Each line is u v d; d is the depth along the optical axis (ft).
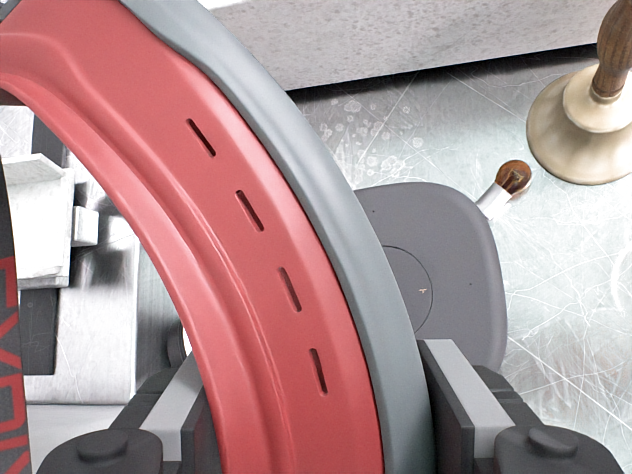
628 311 1.192
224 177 0.263
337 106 1.466
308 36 1.205
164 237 0.260
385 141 1.412
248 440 0.254
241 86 0.266
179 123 0.266
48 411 1.155
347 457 0.258
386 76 1.440
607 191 1.243
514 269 1.272
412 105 1.407
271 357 0.260
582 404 1.187
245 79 0.269
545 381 1.215
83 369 1.266
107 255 1.299
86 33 0.282
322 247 0.265
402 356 0.265
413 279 0.838
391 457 0.259
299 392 0.259
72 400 1.261
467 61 1.331
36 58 0.288
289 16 1.128
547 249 1.259
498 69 1.360
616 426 1.162
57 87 0.284
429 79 1.406
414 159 1.382
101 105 0.274
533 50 1.286
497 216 1.302
